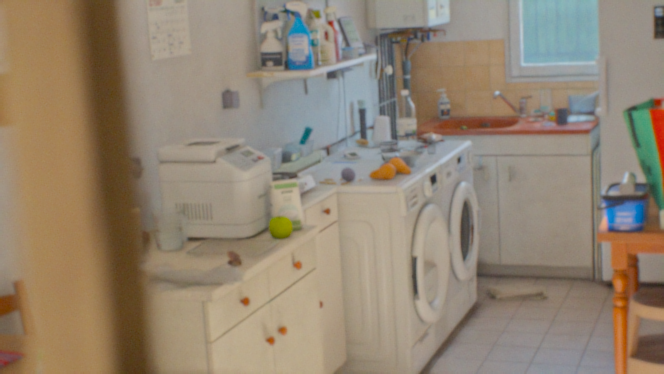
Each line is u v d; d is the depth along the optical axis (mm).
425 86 6667
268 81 4738
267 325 3412
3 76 380
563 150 5875
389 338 4582
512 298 5697
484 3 6454
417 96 6698
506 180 6014
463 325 5354
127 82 397
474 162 6057
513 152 5971
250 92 4674
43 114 378
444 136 6089
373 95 6217
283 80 4713
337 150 5675
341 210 4546
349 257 4574
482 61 6516
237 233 3591
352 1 5875
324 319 4392
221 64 4414
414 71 6672
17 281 3107
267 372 3414
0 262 3113
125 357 397
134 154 402
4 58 379
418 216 4630
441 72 6615
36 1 370
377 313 4579
